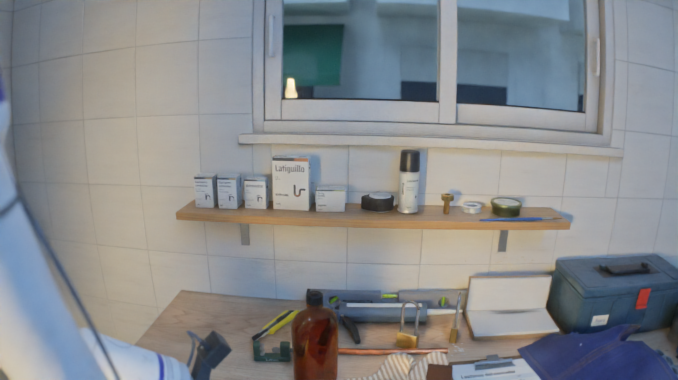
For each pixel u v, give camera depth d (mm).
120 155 1140
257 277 1192
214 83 1075
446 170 1085
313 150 1098
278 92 1077
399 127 1073
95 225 1199
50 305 259
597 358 745
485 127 1056
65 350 267
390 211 1050
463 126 1060
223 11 1029
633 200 1061
